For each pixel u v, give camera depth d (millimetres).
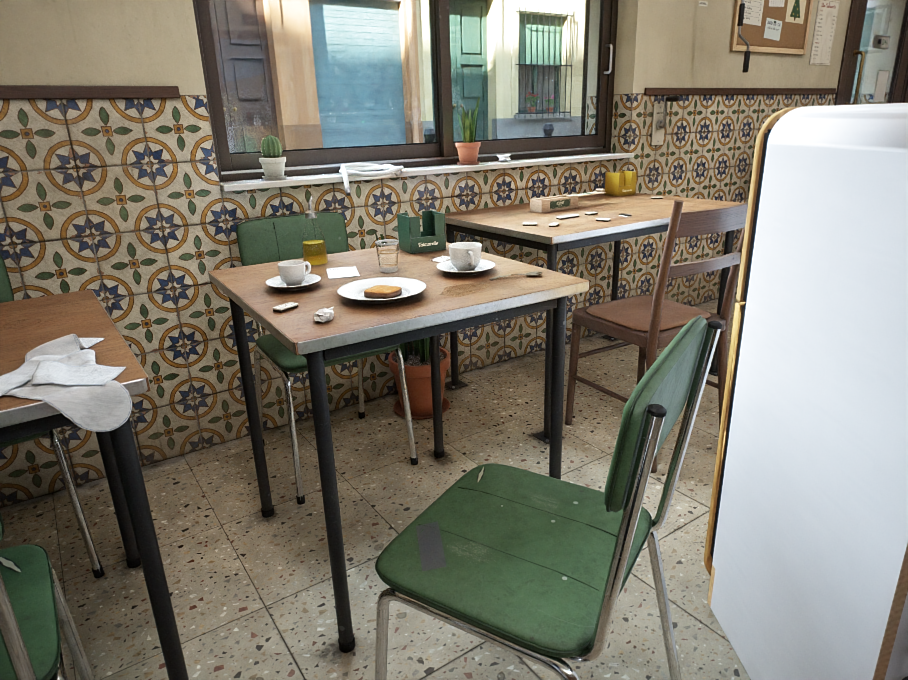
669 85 3146
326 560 1660
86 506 1932
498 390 2668
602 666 1315
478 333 2855
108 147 1852
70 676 1330
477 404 2543
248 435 2343
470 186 2620
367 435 2318
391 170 2280
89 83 1785
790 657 1118
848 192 912
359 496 1940
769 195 1130
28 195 1772
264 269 1633
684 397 957
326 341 1105
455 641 1389
